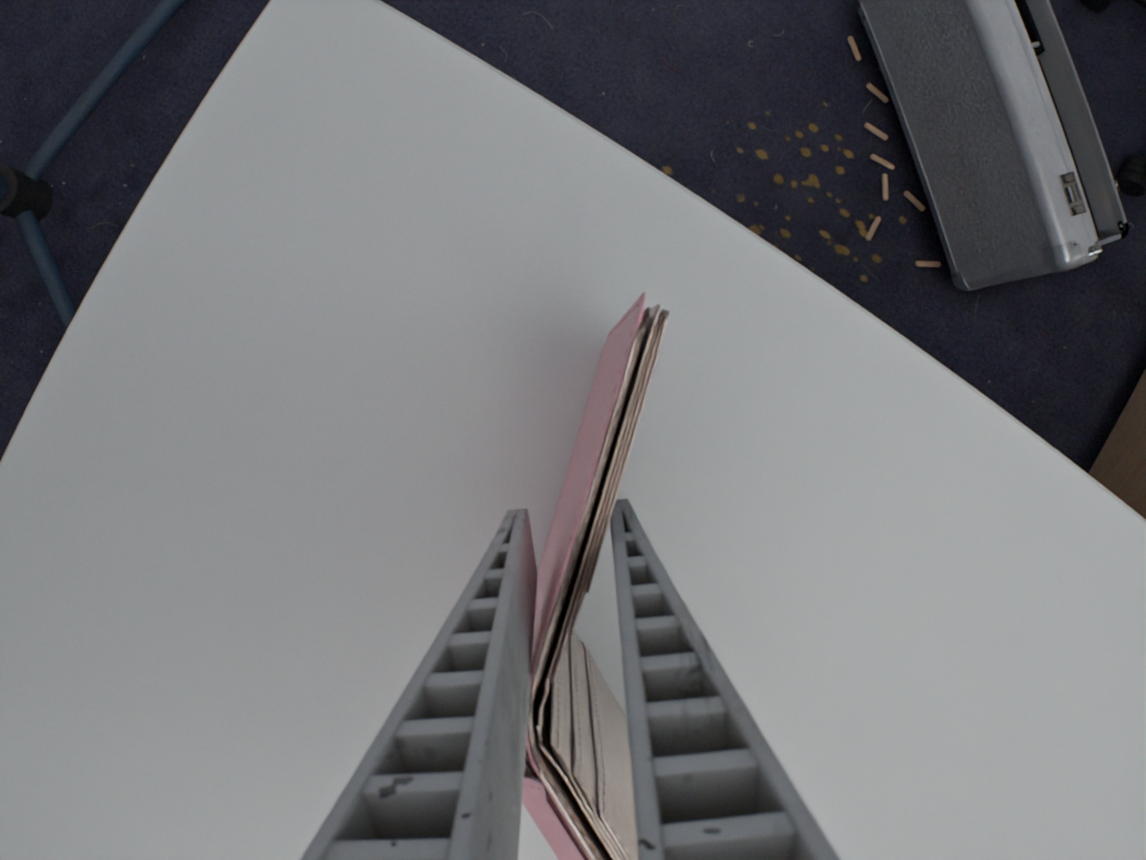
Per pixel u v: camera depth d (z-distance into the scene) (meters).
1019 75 0.696
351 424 0.213
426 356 0.212
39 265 0.932
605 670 0.218
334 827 0.070
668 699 0.093
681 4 1.037
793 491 0.216
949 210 0.914
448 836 0.077
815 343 0.214
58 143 0.927
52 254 0.949
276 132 0.208
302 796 0.218
